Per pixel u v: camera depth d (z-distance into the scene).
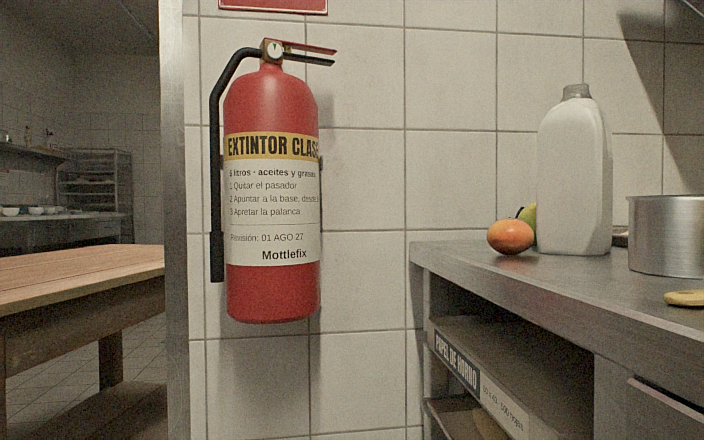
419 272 0.851
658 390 0.248
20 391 2.202
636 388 0.260
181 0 0.770
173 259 0.780
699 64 0.932
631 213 0.424
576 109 0.555
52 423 1.559
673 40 0.921
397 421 0.853
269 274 0.633
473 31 0.854
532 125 0.878
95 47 4.841
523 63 0.871
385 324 0.844
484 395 0.509
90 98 5.024
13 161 3.930
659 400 0.243
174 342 0.785
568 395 0.469
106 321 1.048
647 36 0.911
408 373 0.854
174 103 0.773
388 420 0.850
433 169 0.850
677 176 0.931
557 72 0.883
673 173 0.930
